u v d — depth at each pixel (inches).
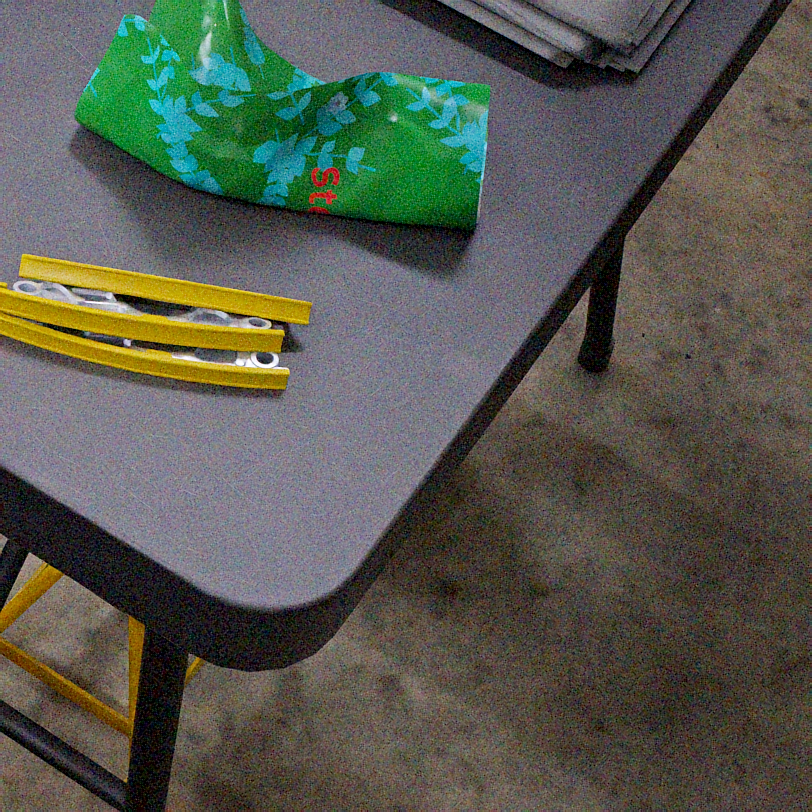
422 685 58.94
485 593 61.10
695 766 57.74
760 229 71.76
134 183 30.30
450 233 30.08
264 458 27.21
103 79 29.98
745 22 33.78
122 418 27.49
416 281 29.42
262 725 57.81
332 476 27.10
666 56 33.03
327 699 58.47
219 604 25.87
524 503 63.32
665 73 32.76
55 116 31.10
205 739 57.42
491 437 64.89
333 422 27.67
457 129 28.76
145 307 28.28
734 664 60.01
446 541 62.22
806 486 64.47
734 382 67.06
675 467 64.61
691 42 33.32
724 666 59.95
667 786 57.28
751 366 67.56
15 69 31.72
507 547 62.22
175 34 31.11
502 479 63.86
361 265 29.54
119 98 29.82
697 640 60.48
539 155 31.28
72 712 57.71
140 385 27.87
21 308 27.93
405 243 29.88
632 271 69.96
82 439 27.23
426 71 32.33
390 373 28.29
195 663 56.22
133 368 27.98
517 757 57.62
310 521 26.61
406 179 29.21
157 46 29.08
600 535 62.72
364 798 56.53
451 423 27.79
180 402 27.73
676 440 65.31
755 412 66.29
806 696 59.44
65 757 45.01
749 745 58.27
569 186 30.89
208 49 30.47
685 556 62.41
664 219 71.70
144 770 42.11
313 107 28.69
